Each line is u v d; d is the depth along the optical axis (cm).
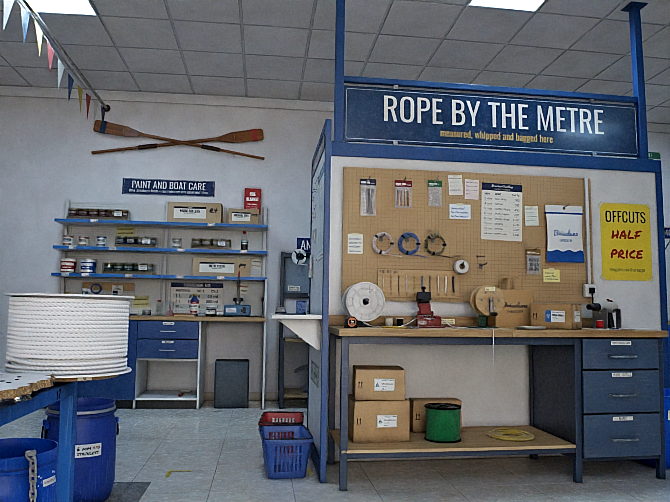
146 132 644.5
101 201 631.2
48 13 465.3
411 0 445.3
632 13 440.8
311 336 353.1
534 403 390.3
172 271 633.1
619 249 417.5
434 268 397.0
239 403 578.0
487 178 408.0
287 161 661.1
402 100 411.2
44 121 631.7
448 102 415.3
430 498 304.3
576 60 543.2
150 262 631.0
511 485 328.0
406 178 400.6
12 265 613.2
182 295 631.6
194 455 387.1
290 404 607.1
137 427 473.8
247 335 637.0
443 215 401.4
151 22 482.9
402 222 397.3
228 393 577.2
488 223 404.9
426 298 371.2
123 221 604.4
